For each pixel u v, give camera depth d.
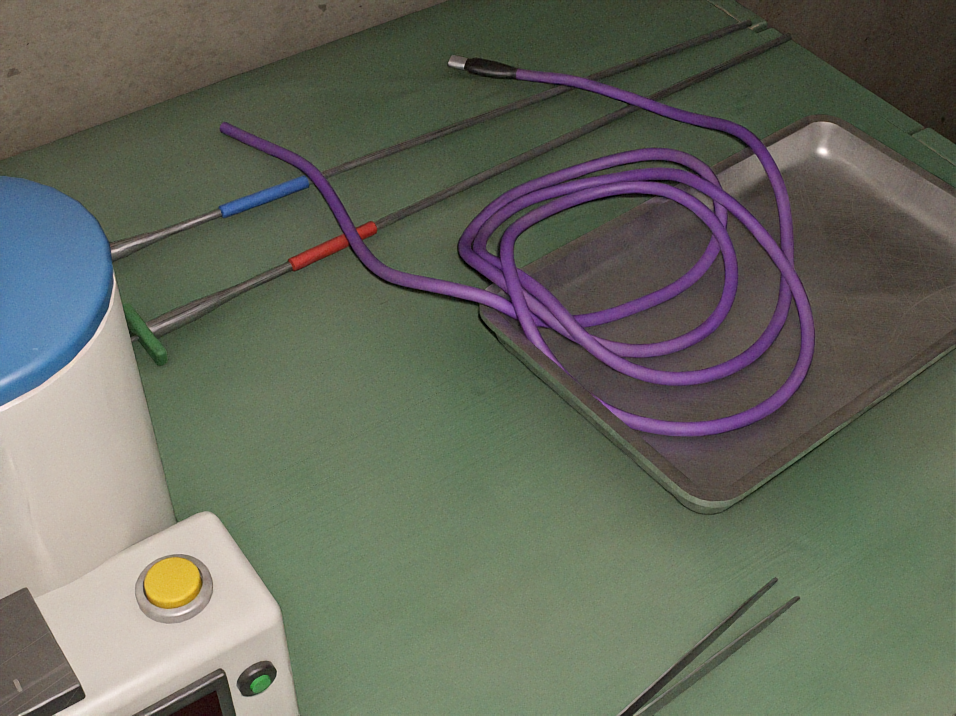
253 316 0.645
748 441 0.587
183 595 0.423
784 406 0.601
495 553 0.549
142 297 0.654
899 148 0.744
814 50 1.122
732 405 0.602
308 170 0.704
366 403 0.606
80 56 0.724
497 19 0.834
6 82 0.707
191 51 0.764
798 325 0.638
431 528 0.557
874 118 0.764
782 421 0.595
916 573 0.543
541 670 0.510
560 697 0.502
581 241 0.648
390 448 0.588
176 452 0.585
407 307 0.650
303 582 0.538
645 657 0.515
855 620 0.527
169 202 0.706
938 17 1.204
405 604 0.531
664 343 0.619
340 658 0.513
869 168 0.710
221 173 0.723
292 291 0.658
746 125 0.758
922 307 0.648
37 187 0.426
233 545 0.448
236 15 0.767
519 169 0.727
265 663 0.439
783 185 0.680
